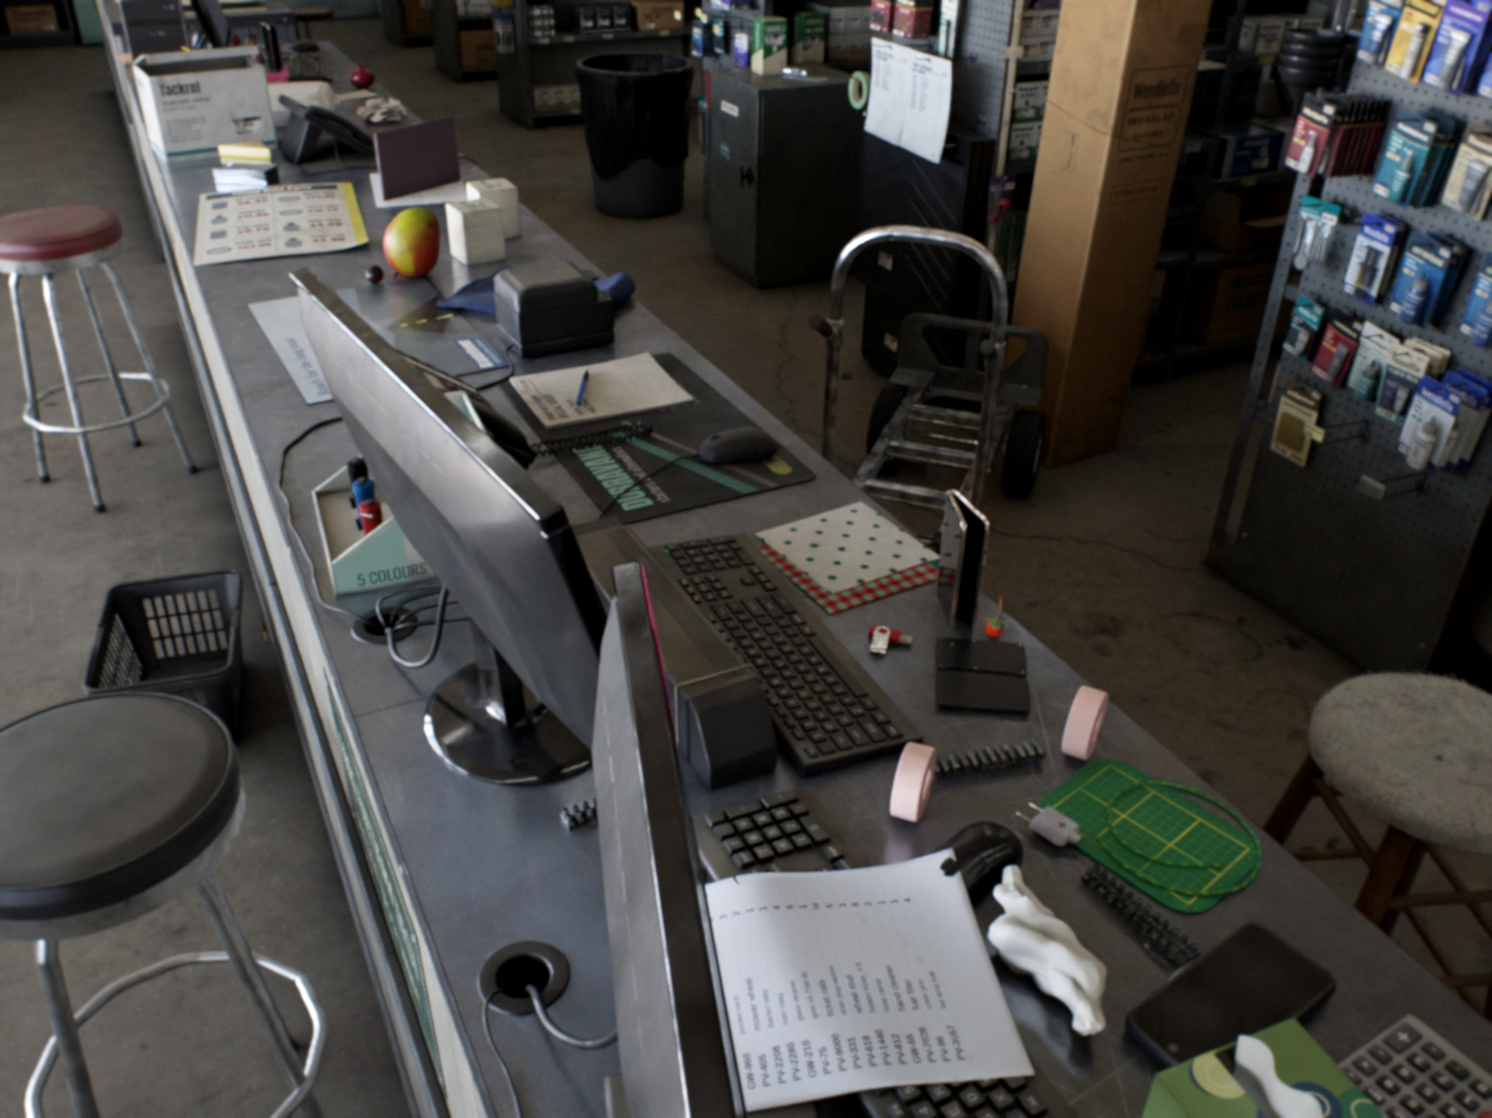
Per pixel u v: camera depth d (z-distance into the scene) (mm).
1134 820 1152
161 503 3662
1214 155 4125
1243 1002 960
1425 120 2476
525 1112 891
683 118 5992
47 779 1474
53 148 7235
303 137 3083
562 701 1004
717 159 5328
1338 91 4340
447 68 9092
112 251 3393
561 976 991
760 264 5244
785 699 1269
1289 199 4464
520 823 1141
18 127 7679
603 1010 967
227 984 2196
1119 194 3535
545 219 6129
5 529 3521
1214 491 3827
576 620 886
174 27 3575
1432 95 2544
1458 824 1622
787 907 1026
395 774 1195
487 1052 933
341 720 1403
